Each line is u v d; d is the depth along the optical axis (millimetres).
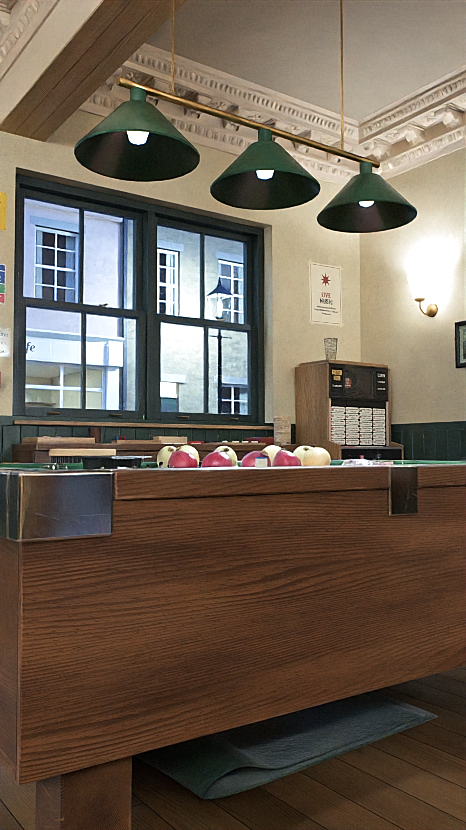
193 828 1636
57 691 1238
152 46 3900
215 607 1430
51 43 3098
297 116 4551
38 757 1215
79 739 1258
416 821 1666
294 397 4804
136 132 1959
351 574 1646
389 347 4949
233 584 1457
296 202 2356
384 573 1707
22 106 3471
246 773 1900
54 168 3896
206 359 4540
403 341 4847
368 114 4690
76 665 1260
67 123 3950
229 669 1444
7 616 1267
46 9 3124
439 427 4574
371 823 1657
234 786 1824
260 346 4763
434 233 4656
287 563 1540
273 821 1667
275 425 4510
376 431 4783
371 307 5098
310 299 4918
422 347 4713
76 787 1292
